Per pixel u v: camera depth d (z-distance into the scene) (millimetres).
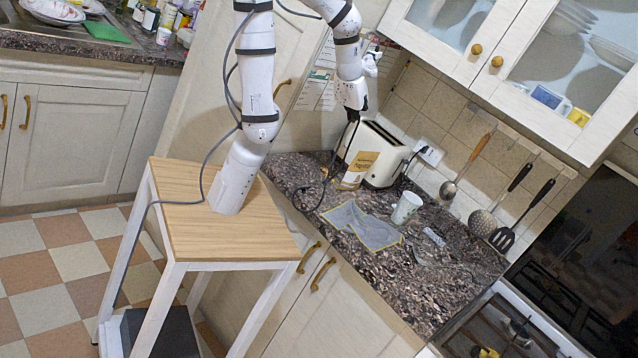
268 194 1364
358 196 1564
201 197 1195
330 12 1034
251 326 1294
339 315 1354
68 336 1583
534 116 1186
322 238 1375
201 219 1119
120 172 2073
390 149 1578
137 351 1127
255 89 1000
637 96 1035
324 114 1611
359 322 1307
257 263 1117
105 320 1537
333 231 1297
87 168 1932
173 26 2154
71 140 1791
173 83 1955
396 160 1597
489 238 1546
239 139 1119
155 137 2083
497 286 1528
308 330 1450
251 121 1030
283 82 1396
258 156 1110
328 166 1657
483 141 1544
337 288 1358
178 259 978
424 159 1727
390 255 1331
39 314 1599
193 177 1255
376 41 1531
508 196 1561
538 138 1484
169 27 2016
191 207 1140
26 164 1722
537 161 1491
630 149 1319
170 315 1565
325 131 1691
